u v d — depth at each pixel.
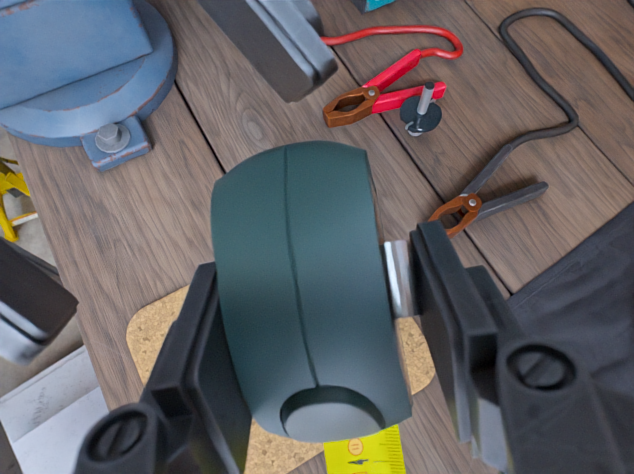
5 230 1.295
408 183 0.386
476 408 0.074
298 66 0.100
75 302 0.114
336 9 0.460
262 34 0.102
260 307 0.091
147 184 0.382
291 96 0.119
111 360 0.328
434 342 0.097
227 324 0.094
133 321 0.334
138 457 0.067
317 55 0.099
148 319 0.335
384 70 0.432
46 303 0.102
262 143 0.399
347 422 0.094
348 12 0.459
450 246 0.093
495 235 0.370
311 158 0.100
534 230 0.372
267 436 0.307
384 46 0.443
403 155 0.397
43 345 0.091
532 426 0.059
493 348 0.073
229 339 0.095
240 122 0.407
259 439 0.306
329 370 0.091
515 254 0.364
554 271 0.358
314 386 0.092
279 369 0.092
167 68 0.409
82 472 0.067
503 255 0.363
